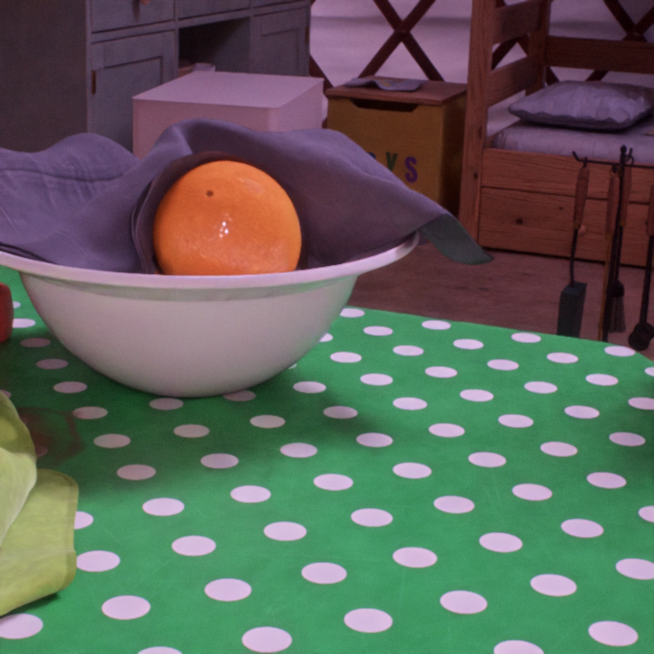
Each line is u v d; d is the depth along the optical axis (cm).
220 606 52.4
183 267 67.1
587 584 55.1
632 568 56.5
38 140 303.7
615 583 55.2
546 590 54.5
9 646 49.1
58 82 298.3
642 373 79.7
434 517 60.5
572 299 301.4
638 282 388.7
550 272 395.6
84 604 52.2
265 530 58.7
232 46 372.4
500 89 426.2
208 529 58.6
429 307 358.4
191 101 280.1
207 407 72.1
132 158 81.7
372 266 67.7
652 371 80.1
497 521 60.3
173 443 67.4
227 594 53.3
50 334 82.7
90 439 67.5
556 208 405.7
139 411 71.3
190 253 66.5
